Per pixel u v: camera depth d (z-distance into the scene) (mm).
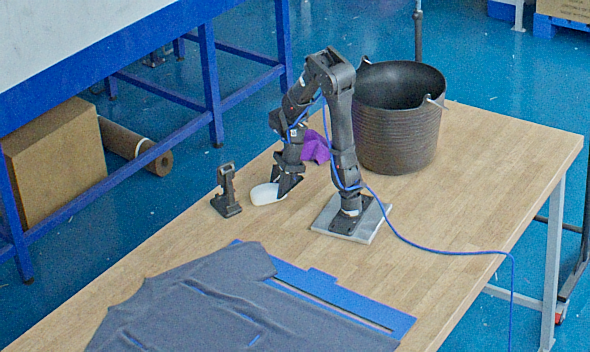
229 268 2047
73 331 1746
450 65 5265
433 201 2412
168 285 1961
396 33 5692
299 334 1846
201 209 2296
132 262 2033
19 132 3391
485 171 2569
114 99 4622
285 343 1813
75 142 3590
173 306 1882
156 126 4392
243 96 4385
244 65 5155
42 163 3382
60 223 3470
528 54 5445
